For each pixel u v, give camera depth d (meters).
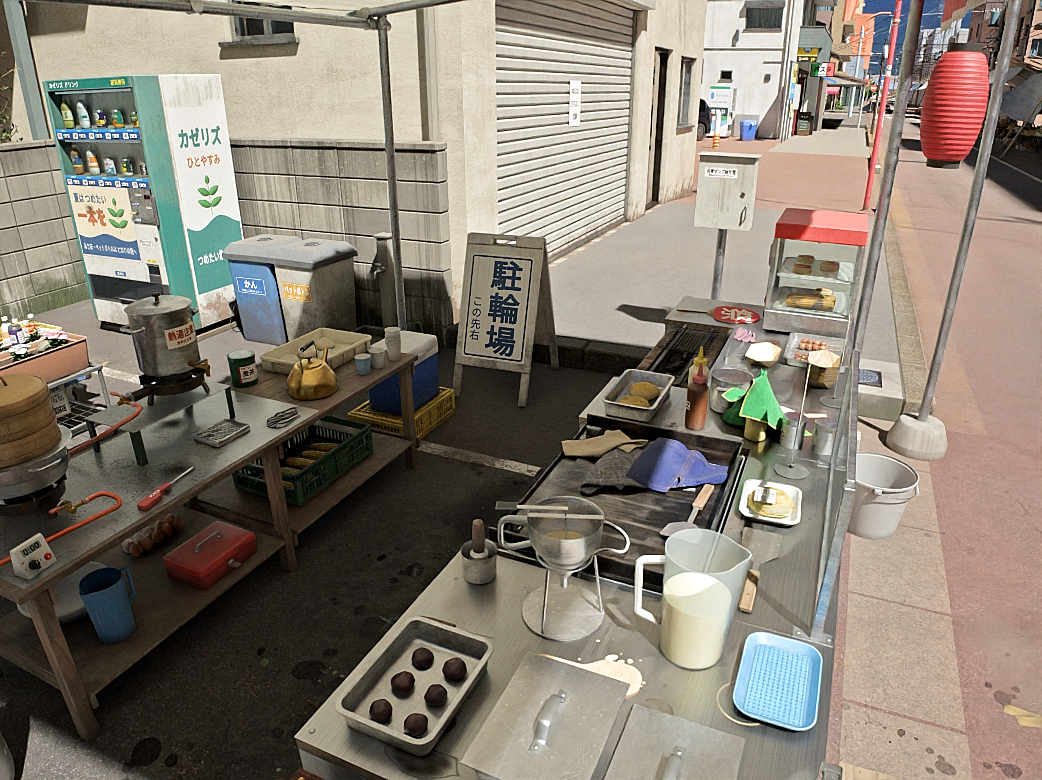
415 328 5.097
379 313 5.181
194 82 4.695
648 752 1.015
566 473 1.777
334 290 4.844
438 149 4.501
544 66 5.968
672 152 10.217
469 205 4.990
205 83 4.779
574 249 7.339
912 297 6.334
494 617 1.293
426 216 4.710
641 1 7.391
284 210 5.190
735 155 4.146
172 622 2.216
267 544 2.612
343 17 3.239
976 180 3.087
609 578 1.518
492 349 4.140
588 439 1.922
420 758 1.014
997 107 2.949
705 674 1.164
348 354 3.184
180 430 2.554
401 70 4.762
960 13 2.019
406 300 5.038
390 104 3.605
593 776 0.987
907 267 7.416
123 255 4.934
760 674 1.156
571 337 4.807
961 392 4.337
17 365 3.222
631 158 8.574
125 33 5.637
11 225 5.492
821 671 1.143
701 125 24.594
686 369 2.431
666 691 1.132
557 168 6.612
